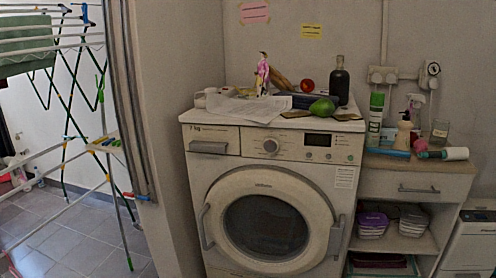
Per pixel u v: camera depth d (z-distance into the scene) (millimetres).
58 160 2098
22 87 1934
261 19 1249
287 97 893
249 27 1280
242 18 1271
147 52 752
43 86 1838
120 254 1494
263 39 1284
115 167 1885
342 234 814
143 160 830
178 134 975
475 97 1084
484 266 936
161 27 804
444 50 1061
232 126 828
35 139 2116
